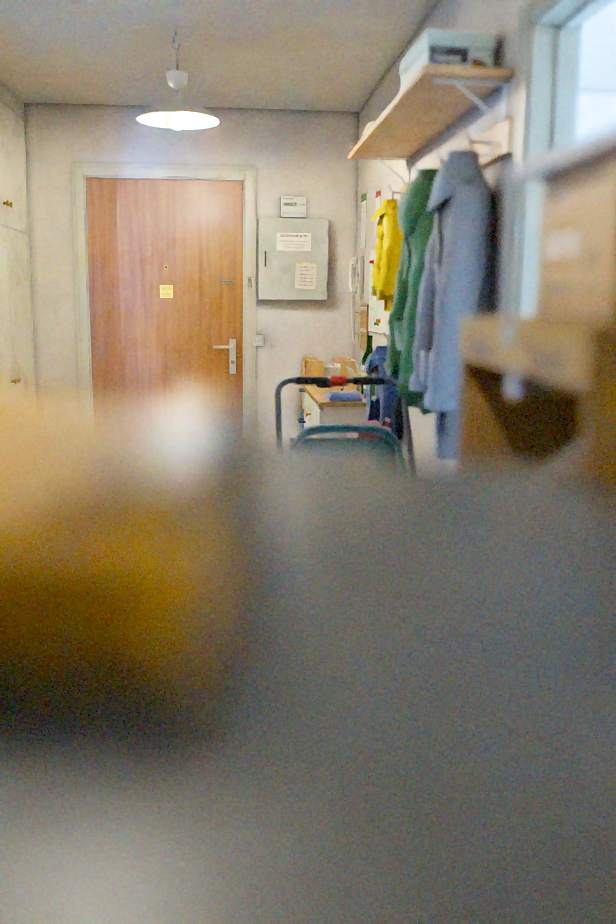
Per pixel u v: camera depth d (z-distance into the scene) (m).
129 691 0.213
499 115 2.386
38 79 4.244
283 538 0.353
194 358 5.102
